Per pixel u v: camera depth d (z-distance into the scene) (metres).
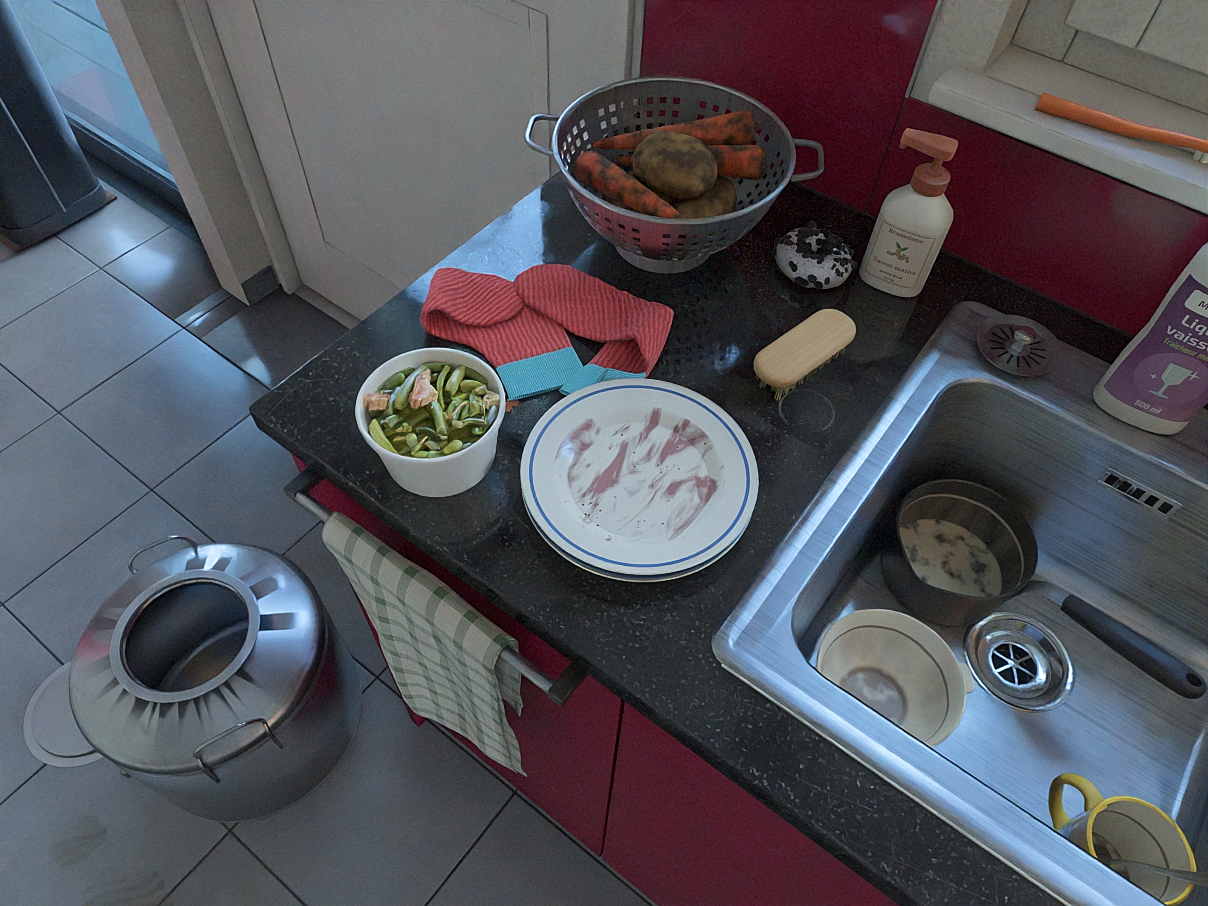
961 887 0.570
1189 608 0.855
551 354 0.830
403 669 0.907
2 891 1.359
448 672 0.848
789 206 0.980
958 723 0.755
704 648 0.663
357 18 1.358
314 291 2.153
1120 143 0.744
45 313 2.089
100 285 2.150
